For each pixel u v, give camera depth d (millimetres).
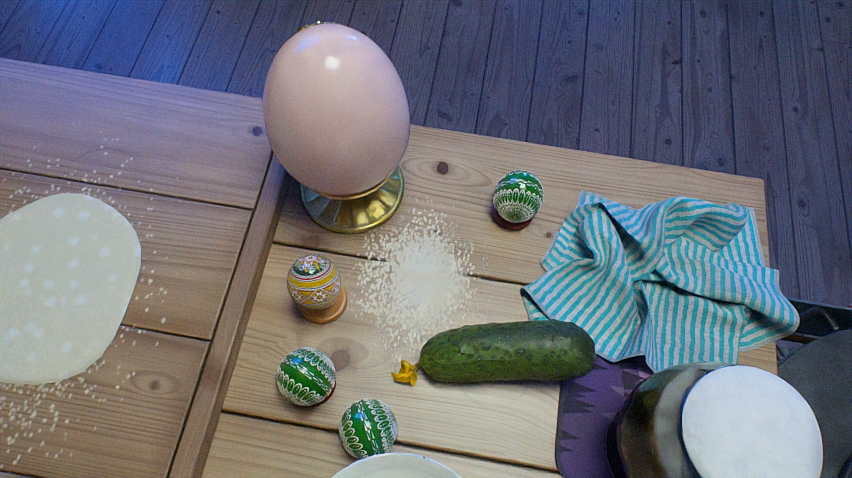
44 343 478
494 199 531
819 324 867
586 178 582
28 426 454
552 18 1747
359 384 495
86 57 1648
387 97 414
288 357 450
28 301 492
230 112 577
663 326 516
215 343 484
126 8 1724
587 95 1635
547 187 577
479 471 470
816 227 1485
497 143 596
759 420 333
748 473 323
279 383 447
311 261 455
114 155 554
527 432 483
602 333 511
